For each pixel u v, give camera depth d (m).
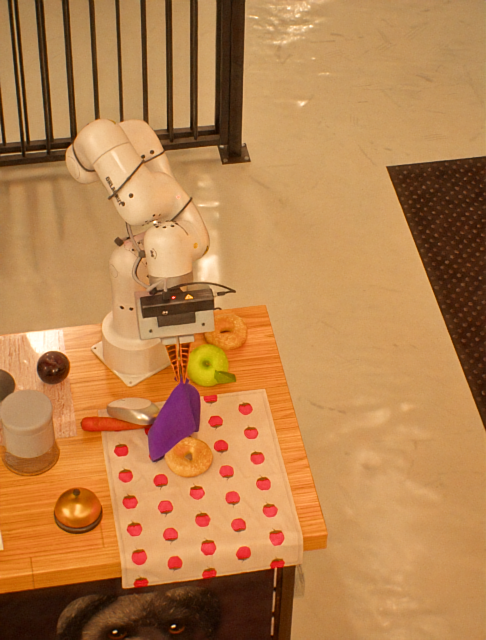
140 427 3.024
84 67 5.393
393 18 5.636
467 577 3.962
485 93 5.345
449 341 4.532
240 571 2.883
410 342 4.525
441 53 5.497
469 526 4.073
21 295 4.621
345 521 4.075
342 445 4.252
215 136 5.032
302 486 2.949
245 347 3.194
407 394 4.386
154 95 5.294
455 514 4.099
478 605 3.905
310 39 5.536
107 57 5.436
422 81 5.383
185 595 2.944
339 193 4.969
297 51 5.485
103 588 2.885
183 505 2.910
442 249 4.797
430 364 4.467
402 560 3.994
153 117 5.213
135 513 2.895
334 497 4.129
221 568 2.869
